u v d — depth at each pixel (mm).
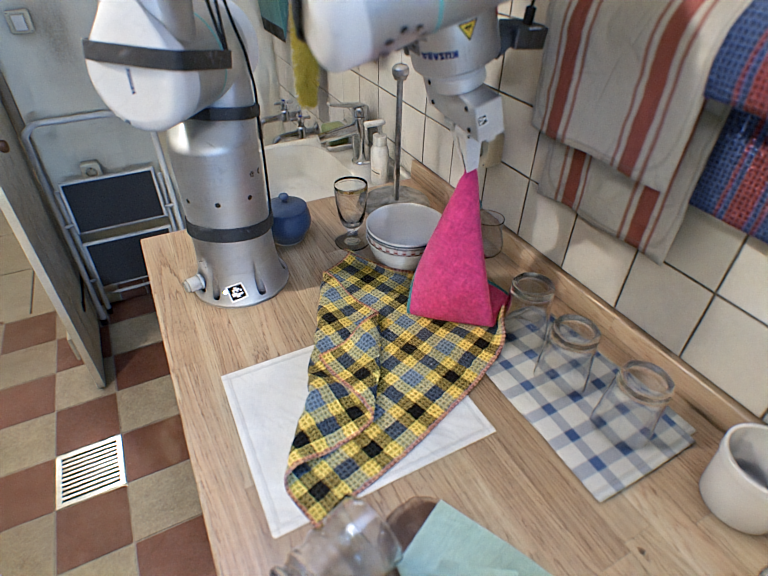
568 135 594
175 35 512
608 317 729
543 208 801
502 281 851
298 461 550
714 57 422
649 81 483
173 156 658
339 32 343
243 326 753
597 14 515
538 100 625
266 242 776
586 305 762
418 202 1041
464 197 664
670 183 555
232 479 556
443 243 700
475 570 481
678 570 485
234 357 703
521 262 877
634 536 511
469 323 743
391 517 524
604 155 560
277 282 817
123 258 1926
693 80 446
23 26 1472
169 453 1580
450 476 562
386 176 1196
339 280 842
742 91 404
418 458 579
